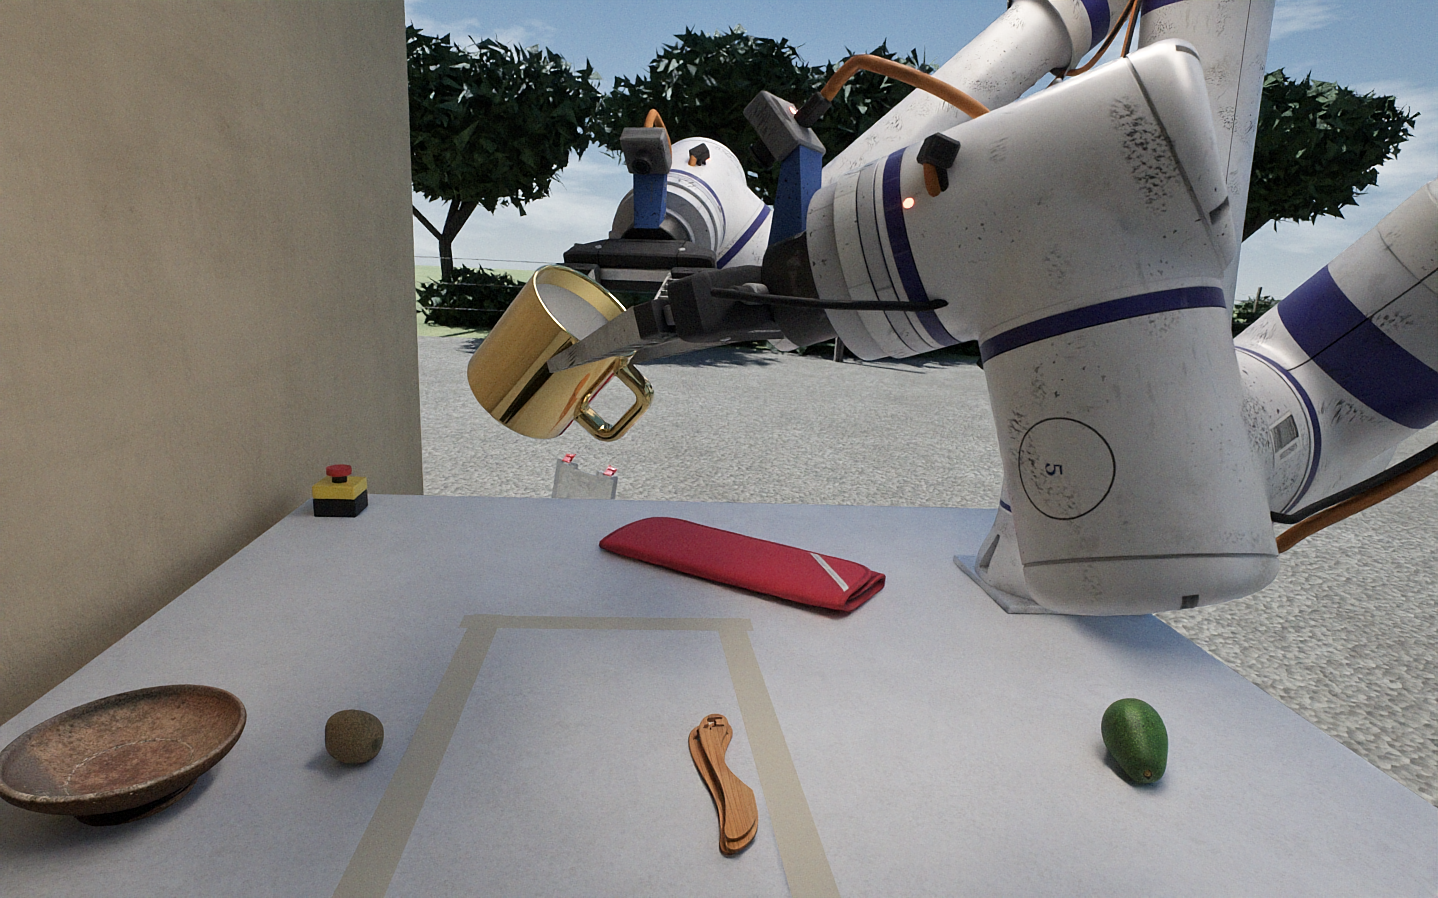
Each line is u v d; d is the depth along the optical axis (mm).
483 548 1252
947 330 385
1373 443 381
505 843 630
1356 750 2166
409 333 2215
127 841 612
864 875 618
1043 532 346
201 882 577
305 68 1477
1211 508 313
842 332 402
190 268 1116
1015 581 1145
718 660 941
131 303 989
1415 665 2689
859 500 4247
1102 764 777
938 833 669
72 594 900
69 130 879
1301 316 381
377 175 1900
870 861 633
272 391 1381
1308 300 381
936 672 940
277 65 1365
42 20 841
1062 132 326
